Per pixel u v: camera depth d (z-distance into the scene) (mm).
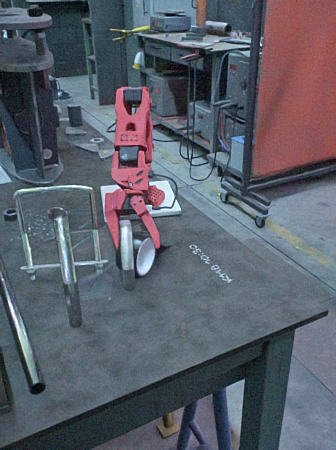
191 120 3614
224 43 3264
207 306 677
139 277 745
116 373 567
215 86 3135
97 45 4868
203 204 2885
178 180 3235
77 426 551
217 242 839
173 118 4031
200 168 3430
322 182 3153
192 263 779
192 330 632
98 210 964
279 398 726
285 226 2612
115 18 4839
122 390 544
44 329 640
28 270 734
